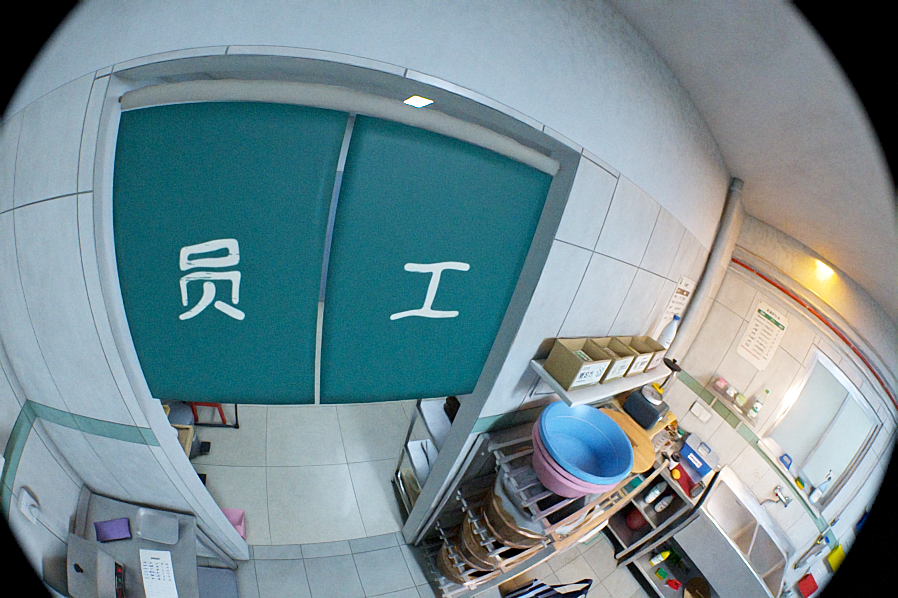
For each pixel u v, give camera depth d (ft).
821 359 2.156
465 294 2.324
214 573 2.763
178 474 1.924
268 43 0.867
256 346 1.867
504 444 3.057
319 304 12.739
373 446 6.964
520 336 2.565
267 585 3.074
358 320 2.087
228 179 1.289
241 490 4.645
